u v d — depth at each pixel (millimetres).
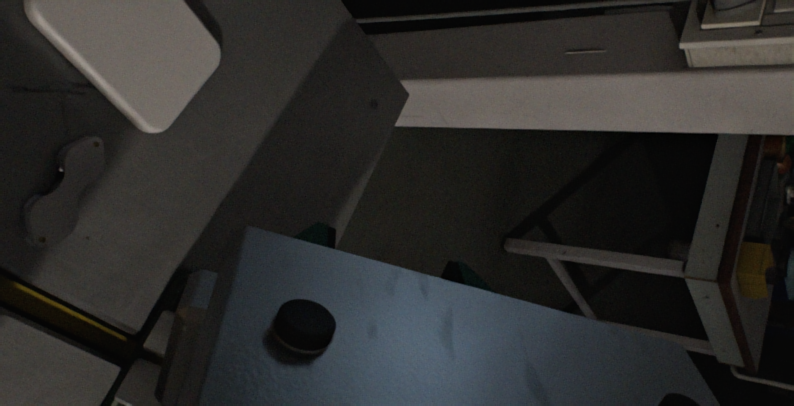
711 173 2110
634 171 3454
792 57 608
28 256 366
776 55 613
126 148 406
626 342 88
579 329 86
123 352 427
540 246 2292
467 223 2184
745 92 654
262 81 485
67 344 388
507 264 2430
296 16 506
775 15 607
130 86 392
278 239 79
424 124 951
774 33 597
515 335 80
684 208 4291
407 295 79
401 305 77
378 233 1819
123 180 406
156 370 393
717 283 1936
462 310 80
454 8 1053
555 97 779
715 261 1952
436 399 65
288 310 66
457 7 1048
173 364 98
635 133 3415
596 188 3056
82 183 375
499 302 85
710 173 2112
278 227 510
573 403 73
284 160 509
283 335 64
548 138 2610
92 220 393
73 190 372
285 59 501
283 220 513
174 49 413
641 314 3762
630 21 742
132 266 416
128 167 408
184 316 94
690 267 1979
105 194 398
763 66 628
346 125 561
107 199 399
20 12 352
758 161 2072
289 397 59
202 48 429
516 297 2511
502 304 85
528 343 80
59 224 367
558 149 2692
